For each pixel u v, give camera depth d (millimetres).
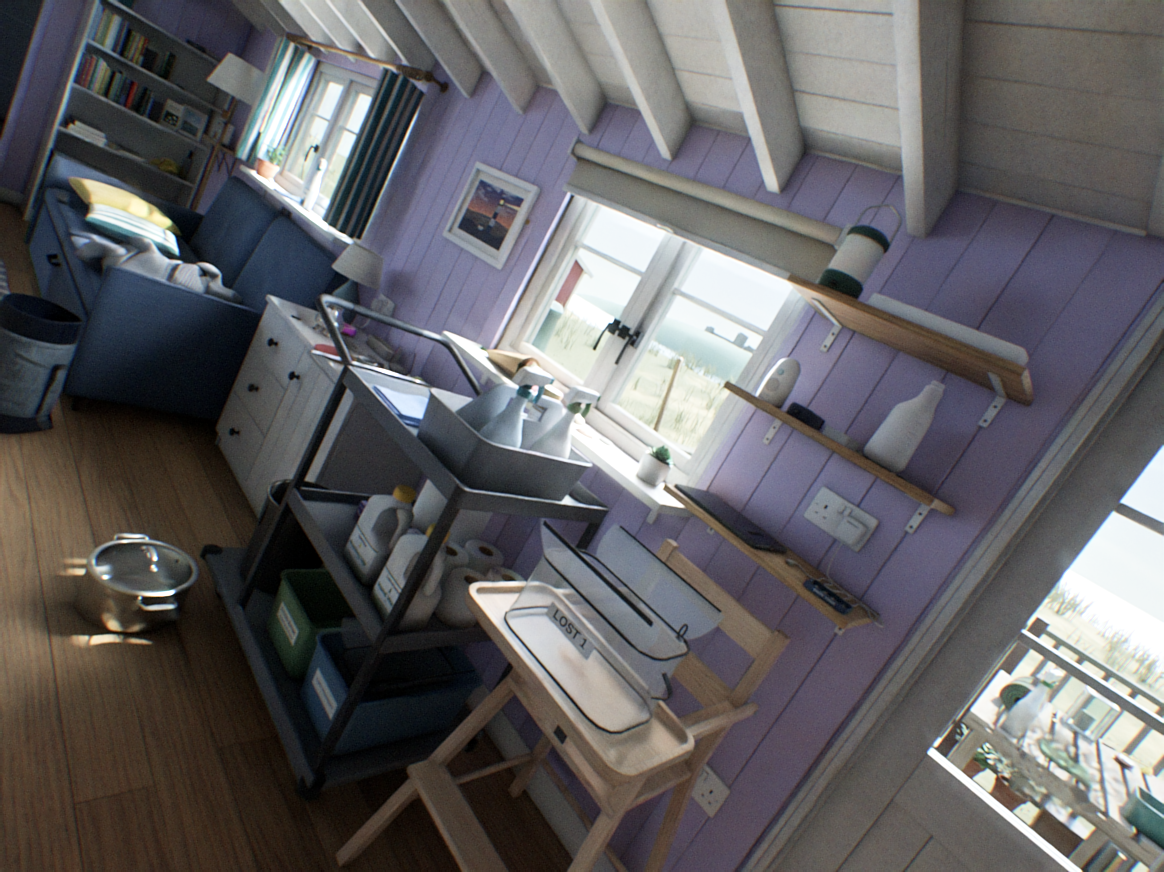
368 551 1391
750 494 1535
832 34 1253
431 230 2596
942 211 1370
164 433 2536
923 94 1083
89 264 2494
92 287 2366
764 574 1480
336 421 2038
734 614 1323
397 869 1396
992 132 1190
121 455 2257
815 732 1351
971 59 1098
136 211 3291
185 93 4164
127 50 3904
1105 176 1108
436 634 1324
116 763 1297
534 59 2190
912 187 1278
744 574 1510
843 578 1370
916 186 1268
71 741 1291
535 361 1977
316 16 3099
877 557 1334
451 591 1420
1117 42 922
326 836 1382
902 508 1321
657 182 1830
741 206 1627
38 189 4030
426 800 1220
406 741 1544
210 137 4265
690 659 1367
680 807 1334
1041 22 970
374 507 1410
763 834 1382
